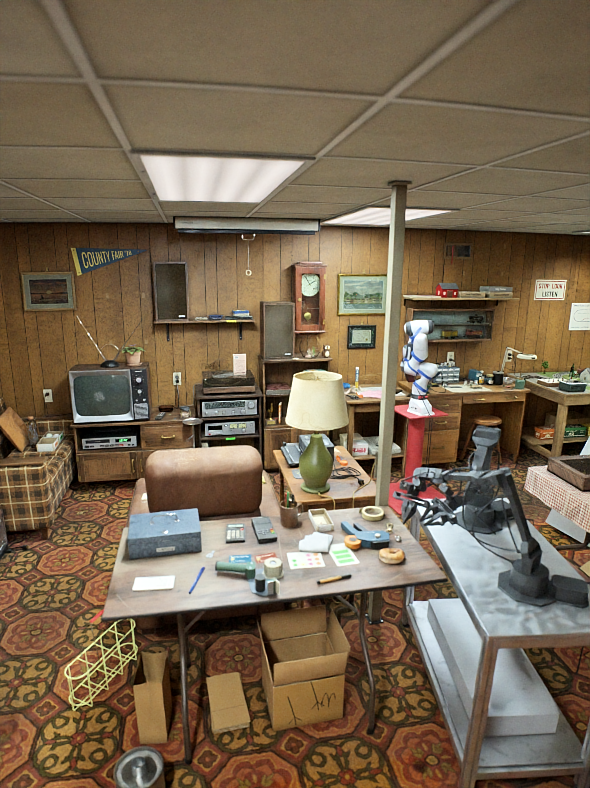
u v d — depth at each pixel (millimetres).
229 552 1975
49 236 3995
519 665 2016
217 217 3657
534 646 1539
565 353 5179
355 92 1026
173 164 1722
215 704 2096
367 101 1080
